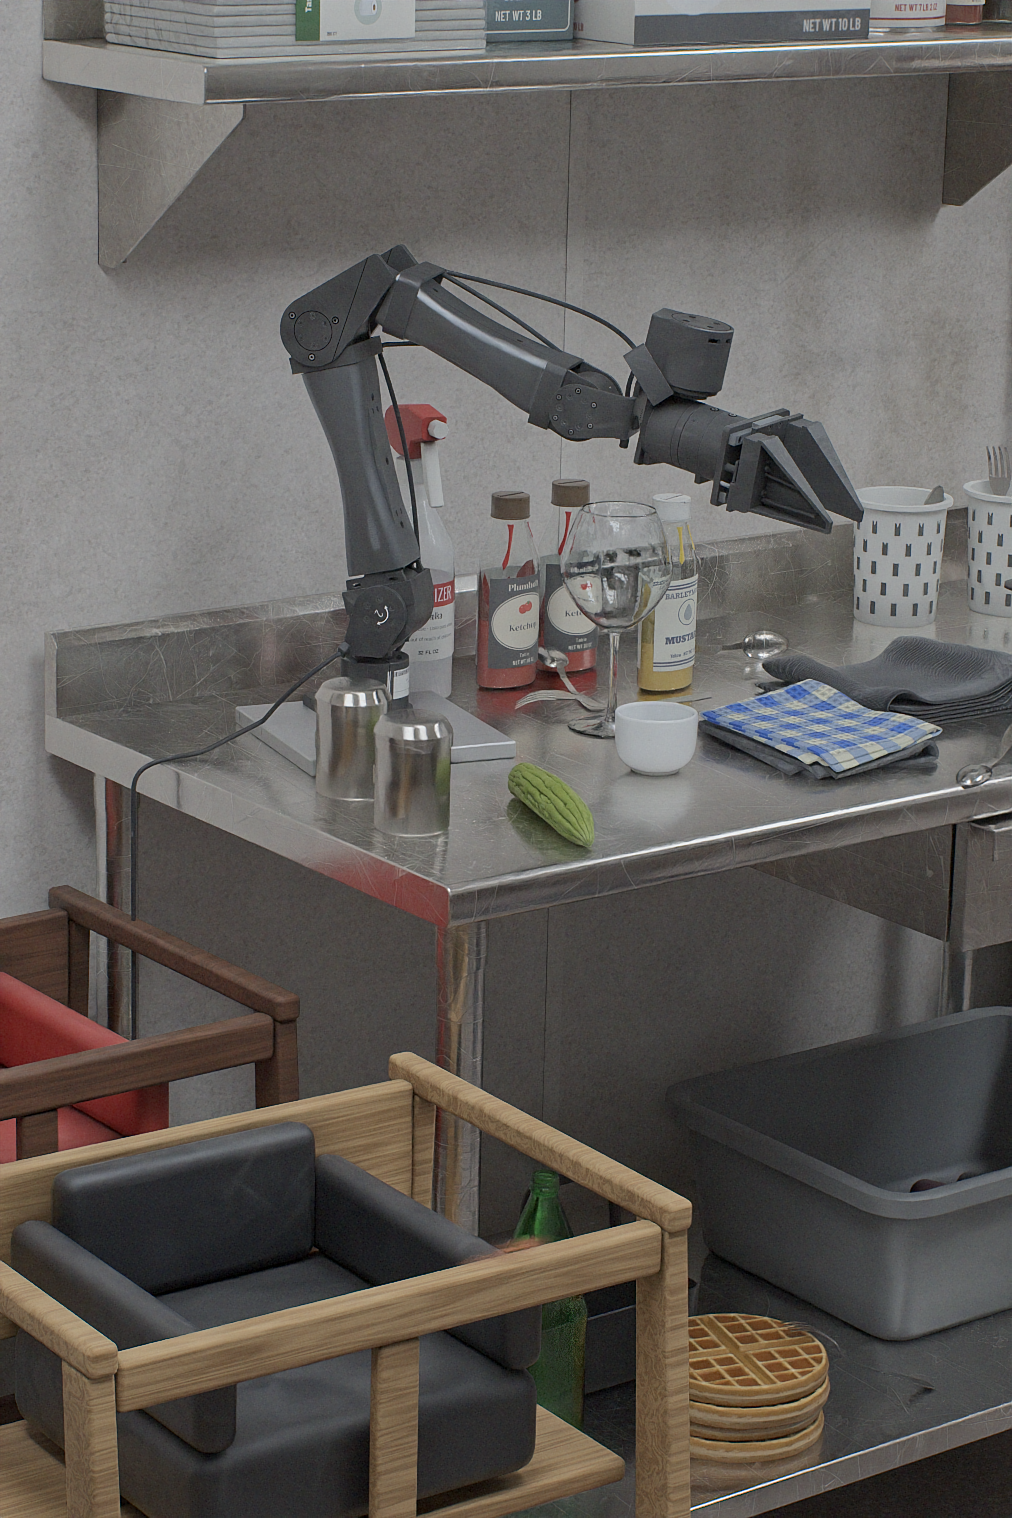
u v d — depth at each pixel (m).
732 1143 3.843
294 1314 2.616
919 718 3.568
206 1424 2.627
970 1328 3.806
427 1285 2.673
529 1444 2.804
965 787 3.382
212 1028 3.188
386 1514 2.703
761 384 4.027
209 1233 2.915
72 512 3.540
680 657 3.677
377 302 3.333
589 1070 4.102
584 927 4.050
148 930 3.388
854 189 4.044
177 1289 2.922
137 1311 2.692
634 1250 2.777
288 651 3.675
